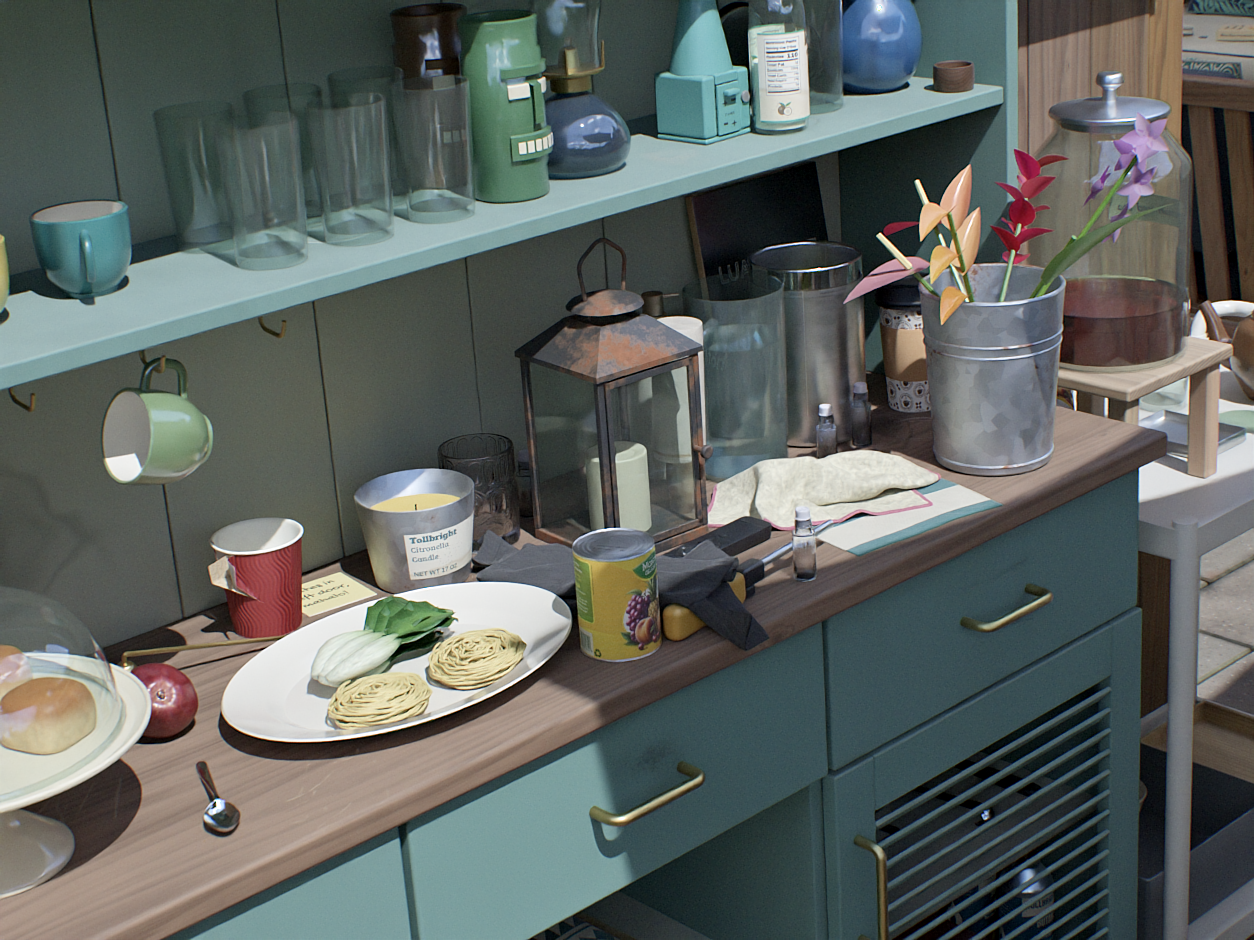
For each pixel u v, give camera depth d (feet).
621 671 6.430
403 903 5.973
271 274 6.136
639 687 6.364
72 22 6.298
